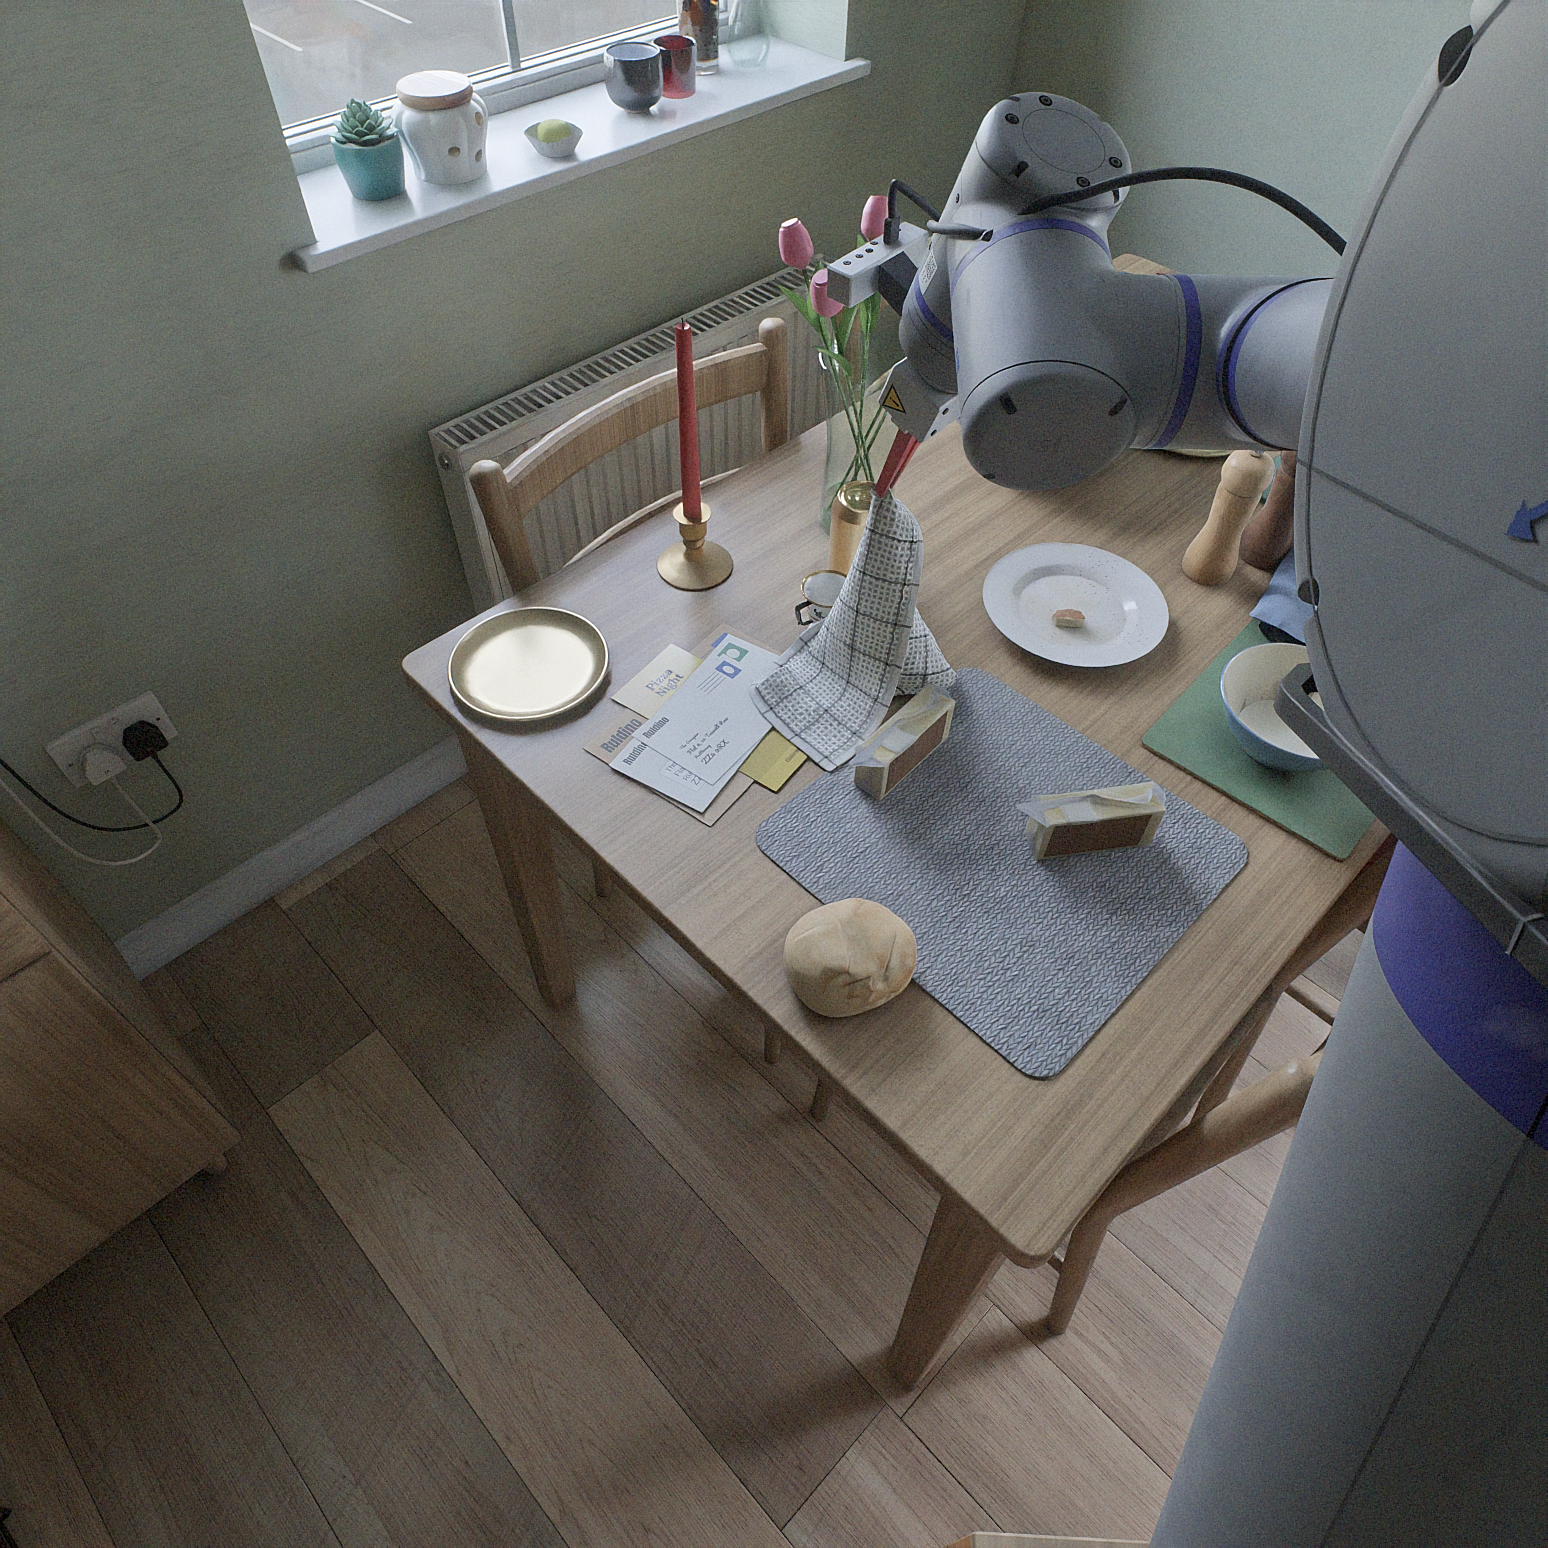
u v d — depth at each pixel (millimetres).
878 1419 1346
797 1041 869
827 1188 1527
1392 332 145
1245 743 1018
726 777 1037
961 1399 1361
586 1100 1605
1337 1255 184
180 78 1091
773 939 928
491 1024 1682
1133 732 1087
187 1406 1346
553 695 1108
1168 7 1756
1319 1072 203
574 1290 1437
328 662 1648
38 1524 1267
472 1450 1319
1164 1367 1387
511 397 1556
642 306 1689
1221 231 1888
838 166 1820
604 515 1752
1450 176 133
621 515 1781
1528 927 117
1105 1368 1386
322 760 1753
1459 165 131
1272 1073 743
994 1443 1331
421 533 1634
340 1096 1604
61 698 1375
